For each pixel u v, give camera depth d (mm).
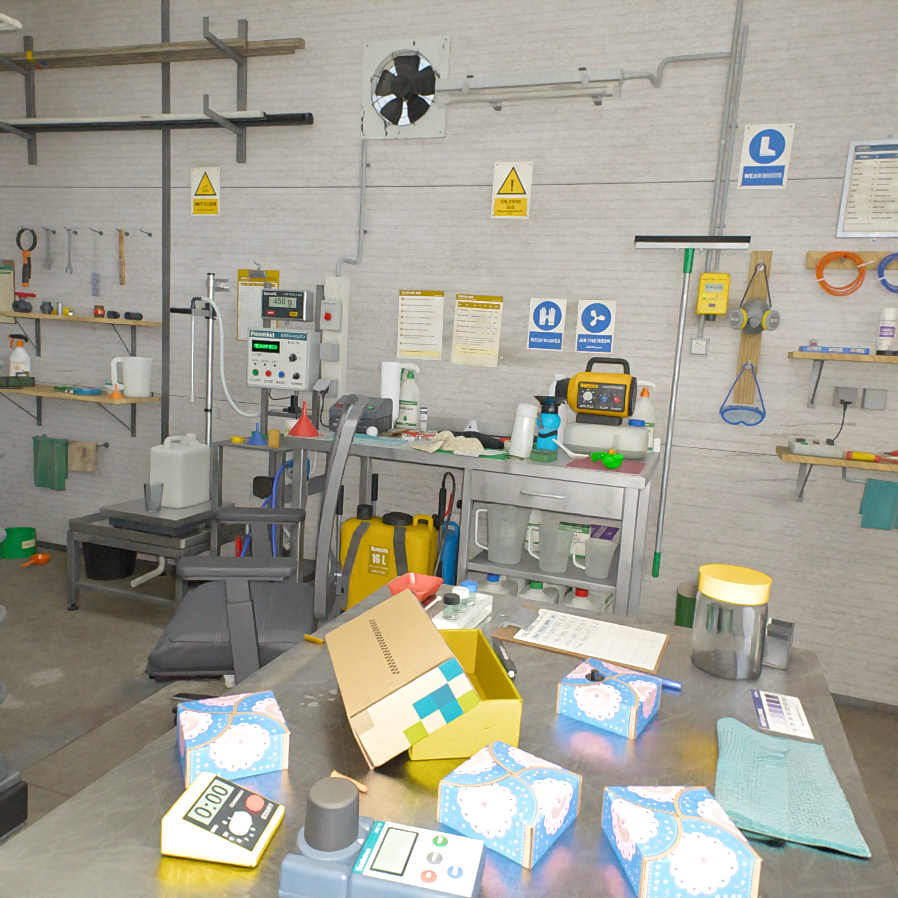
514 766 715
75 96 3689
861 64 2570
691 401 2864
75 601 3233
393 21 3106
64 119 3530
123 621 3138
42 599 3337
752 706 971
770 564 2831
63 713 2383
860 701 2778
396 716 766
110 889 592
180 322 3628
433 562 2775
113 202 3684
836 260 2638
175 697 2273
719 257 2756
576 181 2923
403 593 974
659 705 944
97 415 3863
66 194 3774
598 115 2870
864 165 2592
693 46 2736
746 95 2694
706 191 2770
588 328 2964
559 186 2947
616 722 873
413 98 3116
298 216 3351
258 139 3377
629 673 944
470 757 804
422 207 3148
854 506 2715
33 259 3892
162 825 627
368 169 3213
